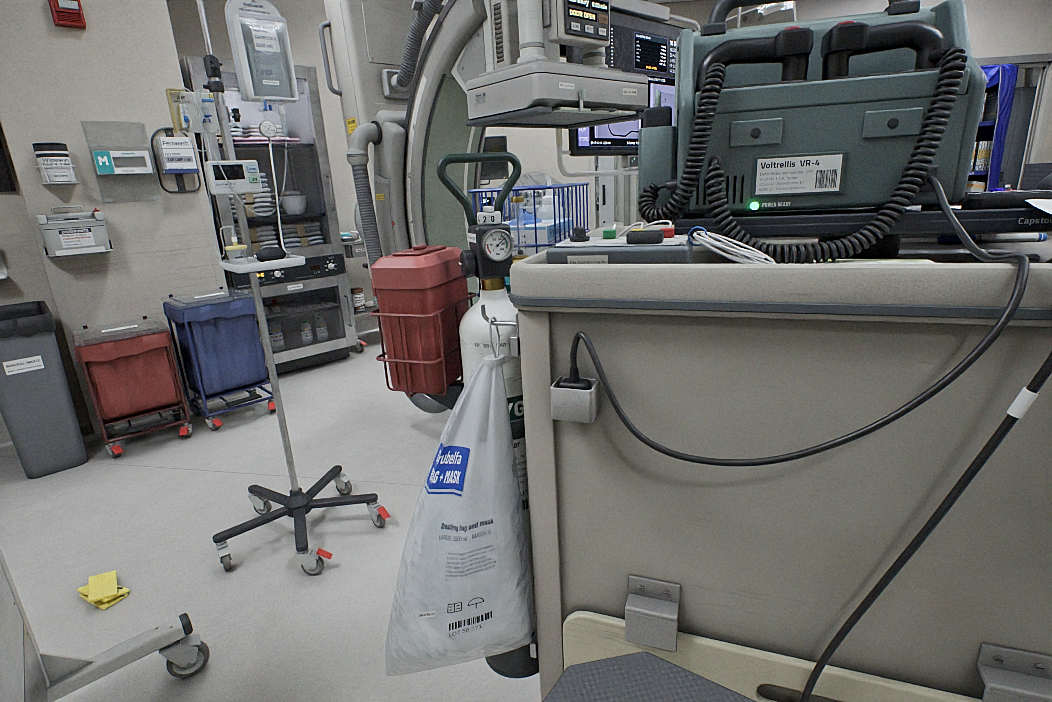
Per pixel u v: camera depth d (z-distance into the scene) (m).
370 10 2.786
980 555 0.558
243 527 1.933
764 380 0.581
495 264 0.783
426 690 1.410
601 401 0.653
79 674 1.311
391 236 2.809
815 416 0.574
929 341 0.519
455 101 2.531
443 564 0.745
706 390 0.606
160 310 3.222
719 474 0.629
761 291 0.539
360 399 3.403
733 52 0.698
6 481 2.621
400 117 2.664
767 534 0.630
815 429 0.578
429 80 2.406
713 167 0.663
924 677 0.615
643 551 0.692
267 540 2.061
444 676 1.448
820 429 0.576
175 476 2.579
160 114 3.055
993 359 0.506
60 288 2.906
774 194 0.693
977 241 0.827
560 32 1.903
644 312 0.587
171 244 3.199
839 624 0.631
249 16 1.647
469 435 0.713
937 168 0.643
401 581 0.805
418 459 2.611
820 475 0.590
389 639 0.857
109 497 2.426
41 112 2.738
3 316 2.822
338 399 3.423
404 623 0.809
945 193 0.656
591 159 6.524
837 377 0.556
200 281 3.331
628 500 0.679
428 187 2.722
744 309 0.547
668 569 0.688
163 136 3.082
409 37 2.712
